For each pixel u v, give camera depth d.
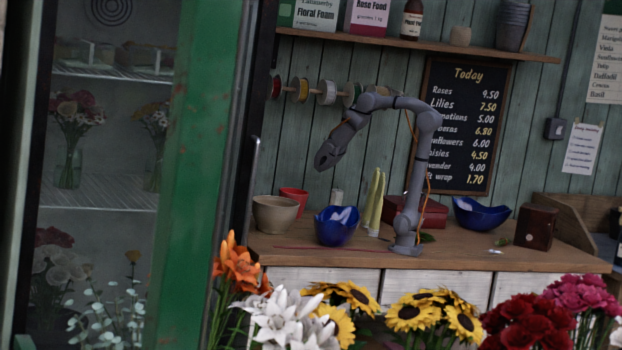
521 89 4.442
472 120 4.369
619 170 4.727
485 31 4.315
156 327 1.405
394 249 3.730
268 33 3.240
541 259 3.939
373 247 3.764
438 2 4.206
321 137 4.151
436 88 4.272
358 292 2.211
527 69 4.430
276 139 4.083
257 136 3.304
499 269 3.830
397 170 4.313
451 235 4.111
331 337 1.985
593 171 4.675
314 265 3.547
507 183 4.525
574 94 4.545
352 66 4.132
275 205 3.841
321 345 1.998
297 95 3.958
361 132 4.212
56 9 2.993
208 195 1.386
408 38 4.041
